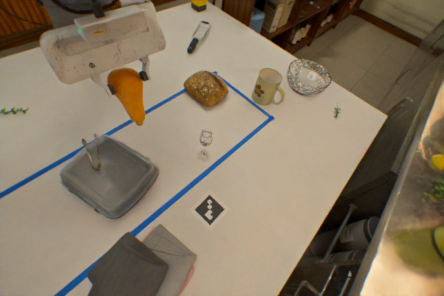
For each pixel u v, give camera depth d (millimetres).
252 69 1020
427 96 1049
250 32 1207
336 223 1146
